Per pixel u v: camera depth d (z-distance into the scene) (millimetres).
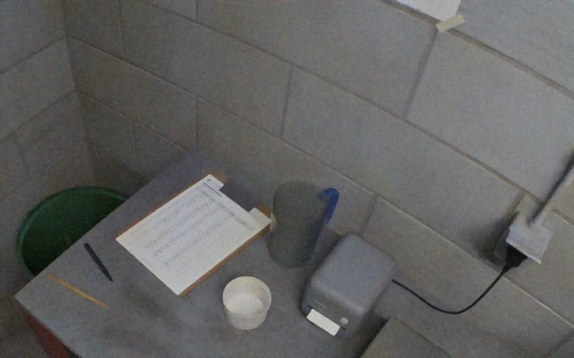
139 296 1098
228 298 1088
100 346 1038
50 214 1701
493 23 656
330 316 1014
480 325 1120
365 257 1009
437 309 1098
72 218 1776
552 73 649
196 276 1123
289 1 853
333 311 996
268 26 925
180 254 1150
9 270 1772
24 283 1885
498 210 886
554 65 639
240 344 1053
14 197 1584
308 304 1033
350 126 982
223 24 988
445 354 930
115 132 1552
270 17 906
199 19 1016
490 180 855
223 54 1051
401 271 1178
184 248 1158
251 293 1100
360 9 780
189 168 1286
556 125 700
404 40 773
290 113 1058
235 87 1103
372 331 1080
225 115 1191
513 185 832
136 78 1296
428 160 917
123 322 1067
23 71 1305
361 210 1128
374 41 810
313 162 1120
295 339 1063
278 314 1090
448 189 932
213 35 1027
